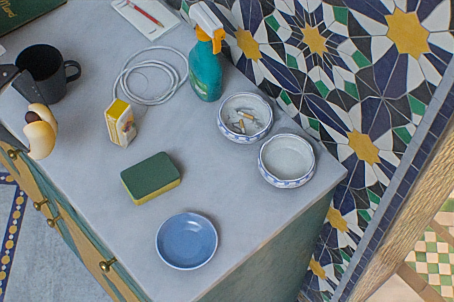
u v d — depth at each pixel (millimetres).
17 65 1241
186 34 1403
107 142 1268
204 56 1218
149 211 1198
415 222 1483
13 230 2093
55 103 1309
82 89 1329
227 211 1200
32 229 2096
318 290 1760
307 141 1276
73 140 1270
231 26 1273
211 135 1279
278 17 1123
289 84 1229
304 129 1287
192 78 1295
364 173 1206
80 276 2022
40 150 1119
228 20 1269
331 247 1523
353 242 1415
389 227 1270
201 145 1268
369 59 994
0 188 2166
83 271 2030
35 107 1073
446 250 2080
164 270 1143
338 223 1418
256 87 1337
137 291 1343
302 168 1236
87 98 1318
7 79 1122
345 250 1472
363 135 1132
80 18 1421
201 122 1294
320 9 1016
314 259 1651
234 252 1161
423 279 2032
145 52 1378
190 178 1232
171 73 1345
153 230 1179
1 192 2159
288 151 1254
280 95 1282
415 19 866
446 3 807
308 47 1105
